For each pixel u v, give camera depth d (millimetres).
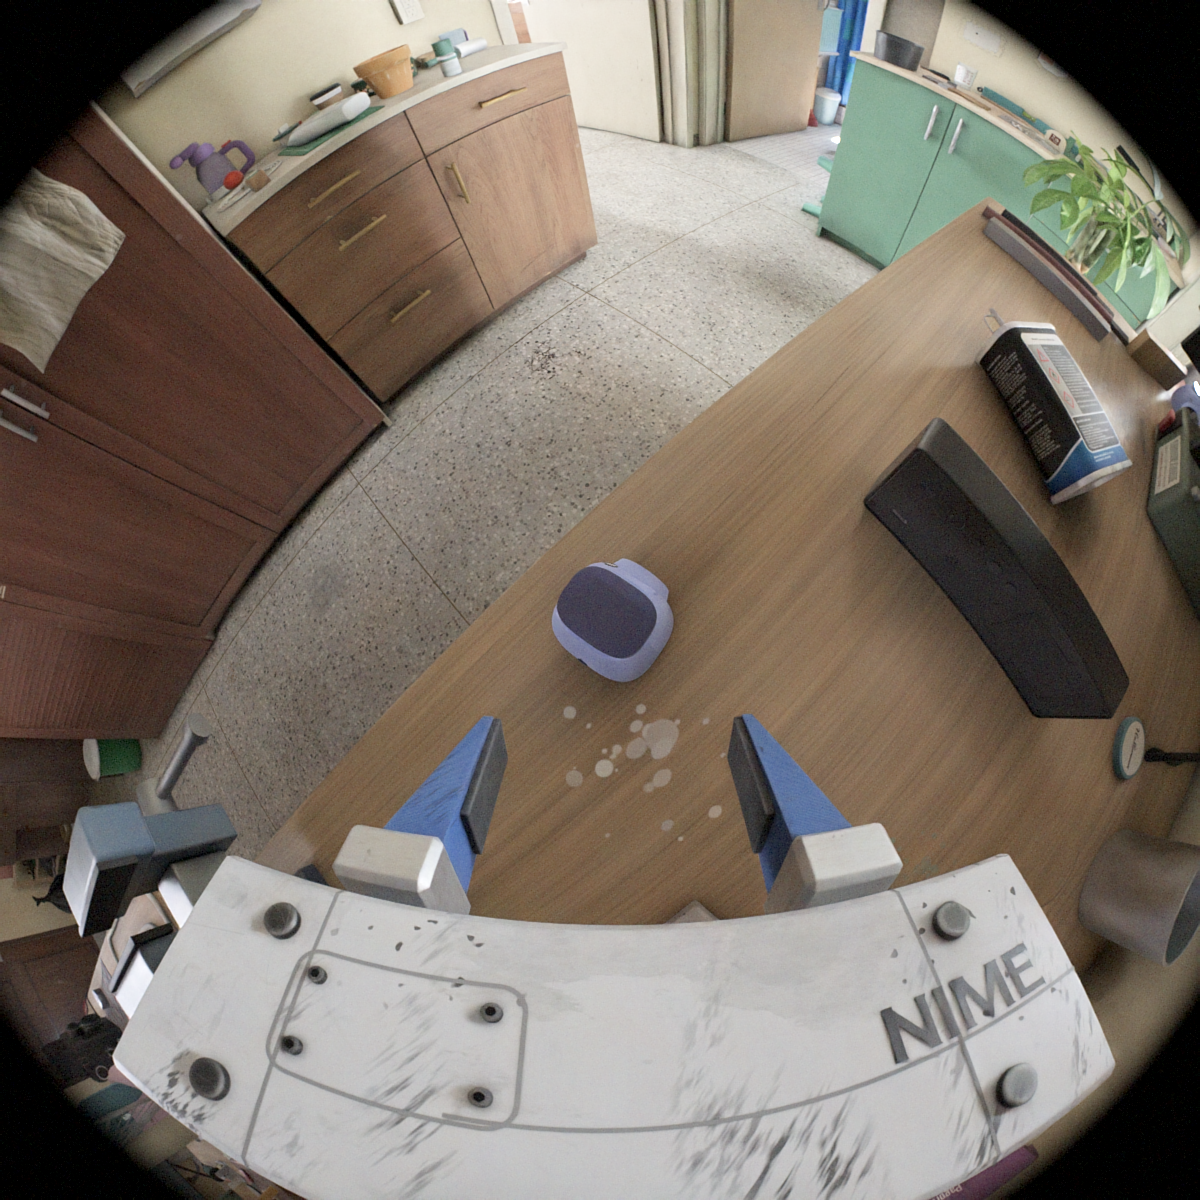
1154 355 143
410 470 1246
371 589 1196
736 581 195
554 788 191
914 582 183
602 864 182
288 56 311
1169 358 127
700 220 1308
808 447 201
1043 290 196
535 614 205
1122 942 79
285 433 989
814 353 210
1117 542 161
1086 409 135
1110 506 166
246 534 1104
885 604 184
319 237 653
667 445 211
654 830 182
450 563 1174
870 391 202
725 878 174
